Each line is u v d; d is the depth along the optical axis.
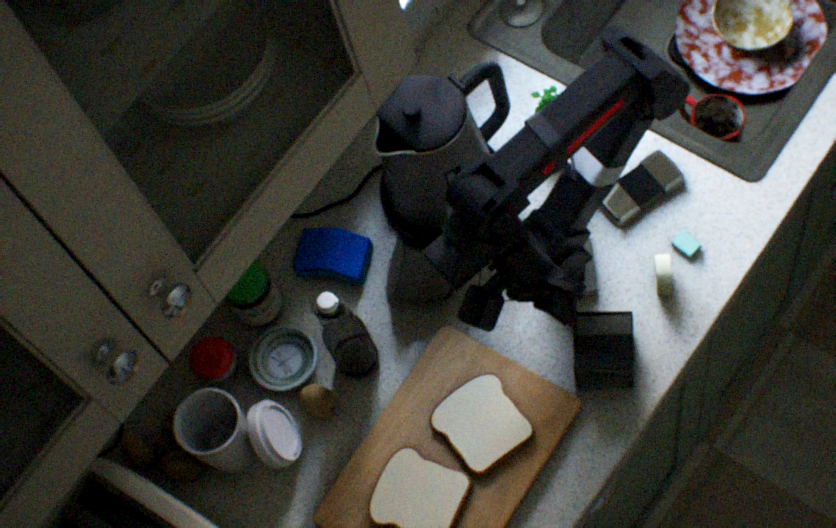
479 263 1.508
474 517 1.633
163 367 1.198
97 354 1.090
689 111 2.051
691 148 1.826
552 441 1.660
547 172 1.462
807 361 2.609
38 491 1.124
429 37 1.980
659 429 2.036
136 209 1.035
